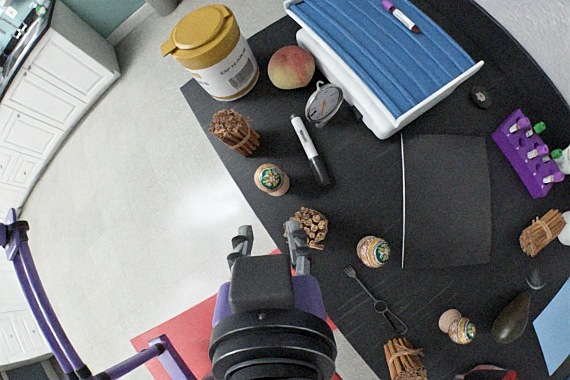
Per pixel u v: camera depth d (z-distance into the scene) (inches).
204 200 55.97
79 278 57.70
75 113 62.45
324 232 13.10
